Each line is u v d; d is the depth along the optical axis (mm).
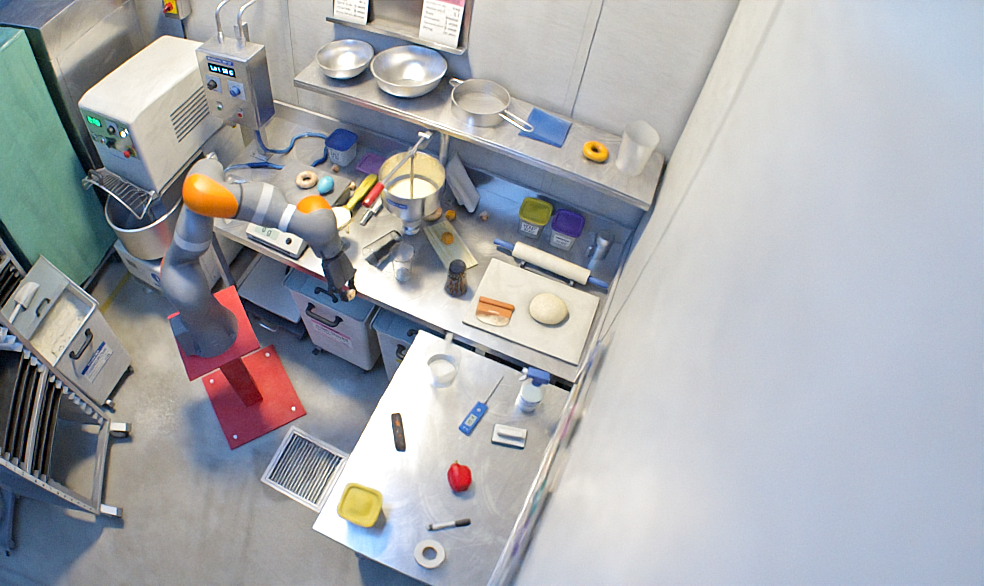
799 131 525
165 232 2367
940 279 209
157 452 2455
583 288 2230
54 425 1814
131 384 2619
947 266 205
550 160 1851
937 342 197
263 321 2944
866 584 172
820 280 365
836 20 471
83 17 1792
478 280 2191
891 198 285
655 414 713
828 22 499
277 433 2628
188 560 2195
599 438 1059
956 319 186
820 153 443
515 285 2180
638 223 2266
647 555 478
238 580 2196
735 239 660
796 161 509
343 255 1900
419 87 1842
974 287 178
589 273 2184
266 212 1663
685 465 503
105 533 2156
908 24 291
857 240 322
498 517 1701
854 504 214
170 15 2128
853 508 214
